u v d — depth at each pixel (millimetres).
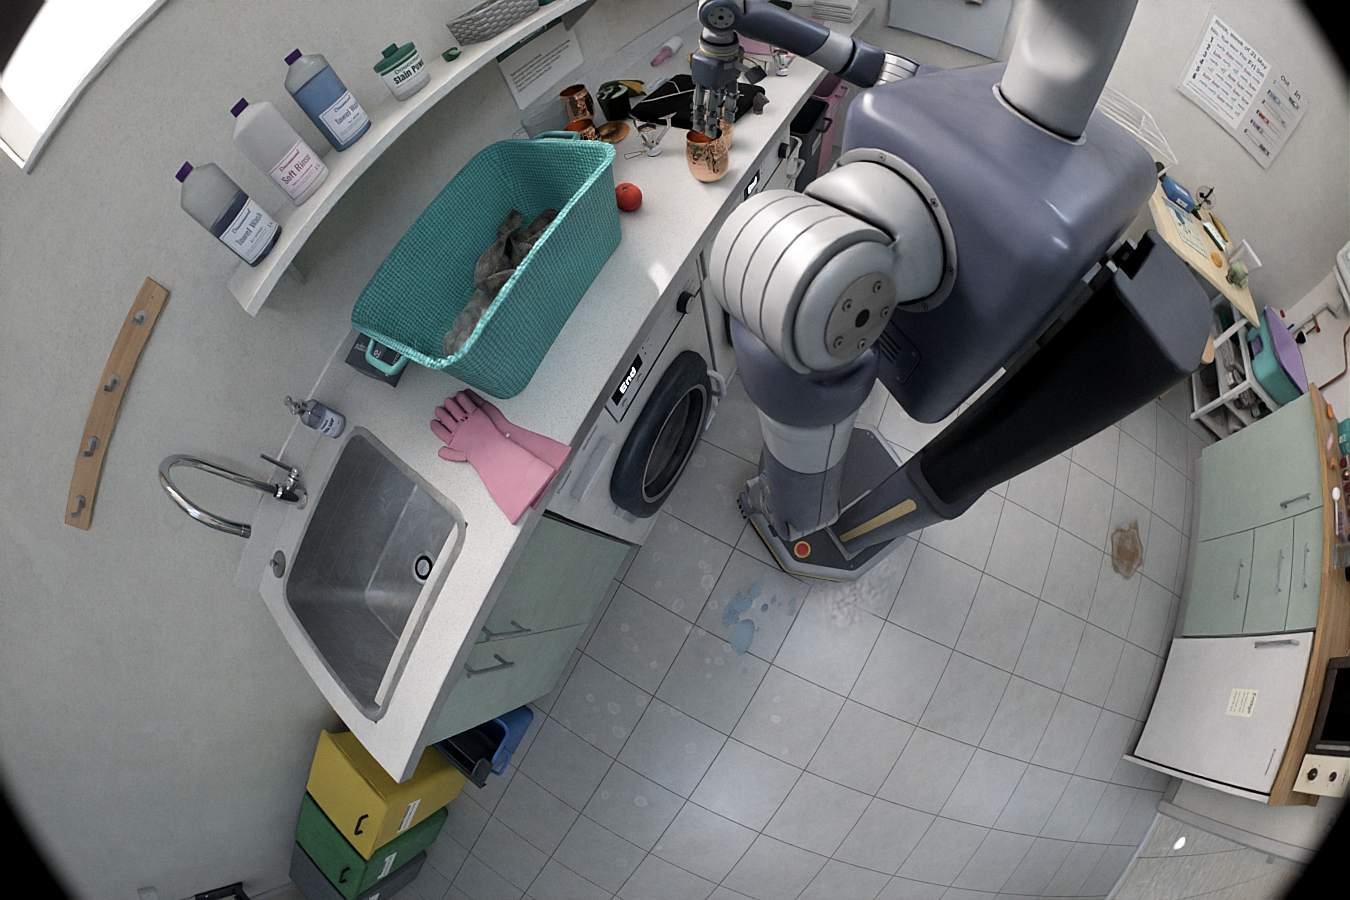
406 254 674
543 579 902
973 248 198
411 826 939
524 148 705
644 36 1078
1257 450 641
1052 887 645
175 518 472
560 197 802
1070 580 1158
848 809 1063
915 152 194
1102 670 991
